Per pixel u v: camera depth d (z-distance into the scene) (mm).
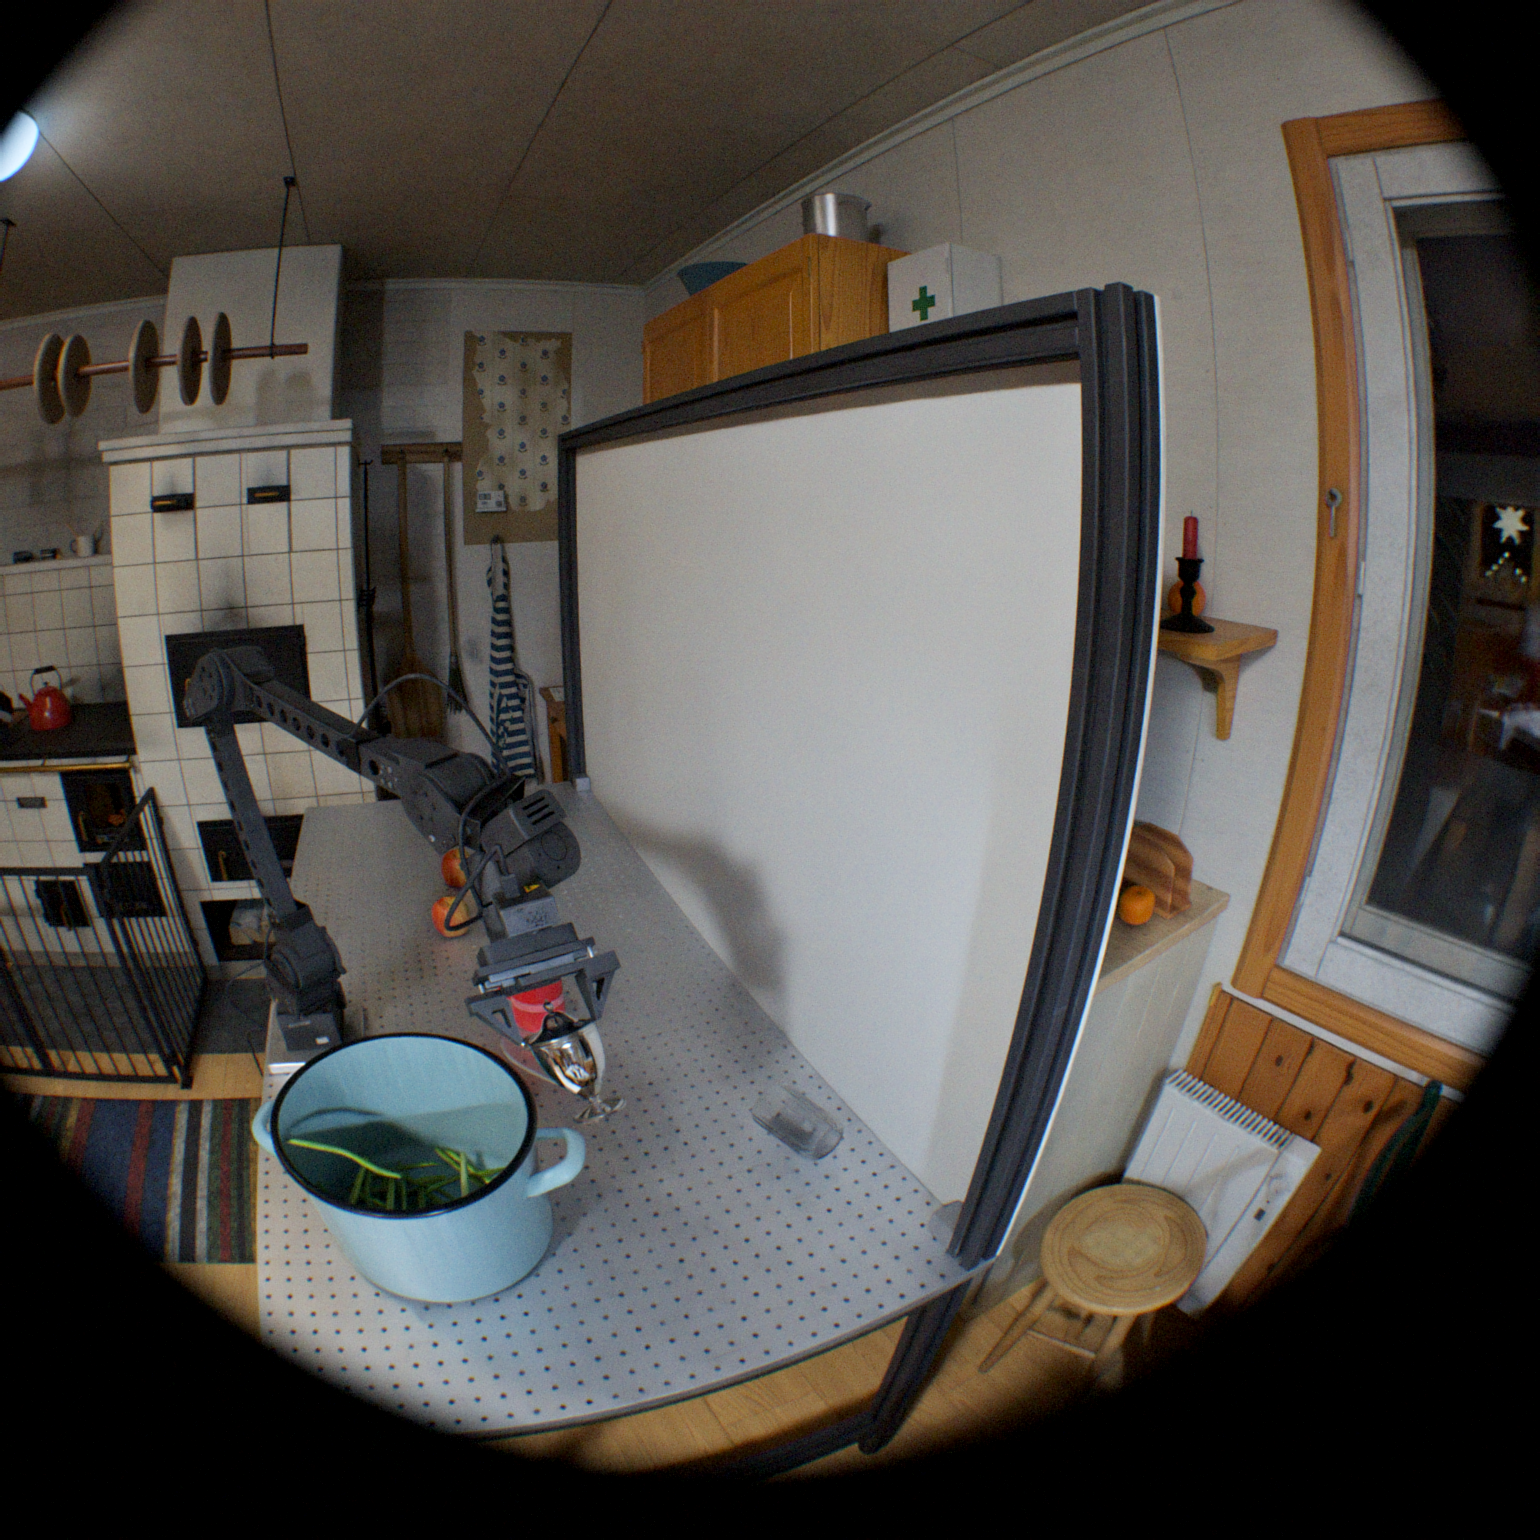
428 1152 716
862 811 805
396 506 2861
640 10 1062
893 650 741
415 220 2066
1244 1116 825
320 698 2102
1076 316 459
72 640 2172
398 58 1109
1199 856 1055
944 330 573
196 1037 1676
